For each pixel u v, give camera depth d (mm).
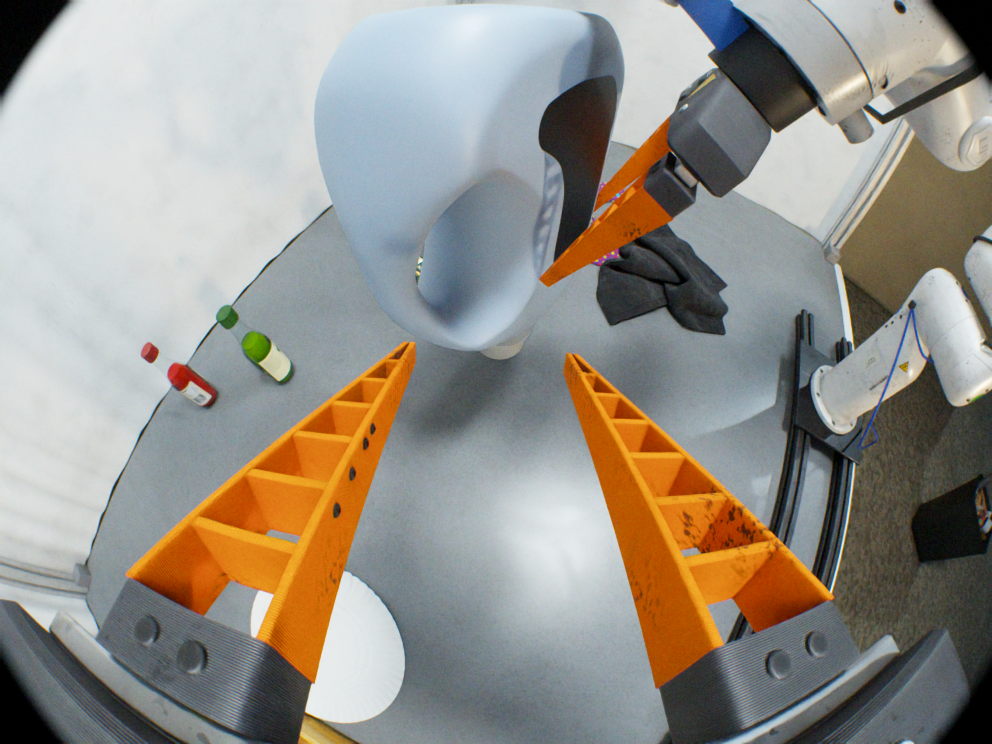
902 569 819
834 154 474
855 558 924
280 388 501
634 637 339
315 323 556
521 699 309
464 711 301
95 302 301
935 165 636
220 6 208
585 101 136
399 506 423
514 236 188
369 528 410
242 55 315
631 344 524
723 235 653
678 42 502
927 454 1072
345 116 98
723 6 71
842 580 892
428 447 459
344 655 330
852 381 354
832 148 466
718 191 105
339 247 641
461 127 92
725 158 95
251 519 51
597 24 103
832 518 359
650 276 540
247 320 568
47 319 216
